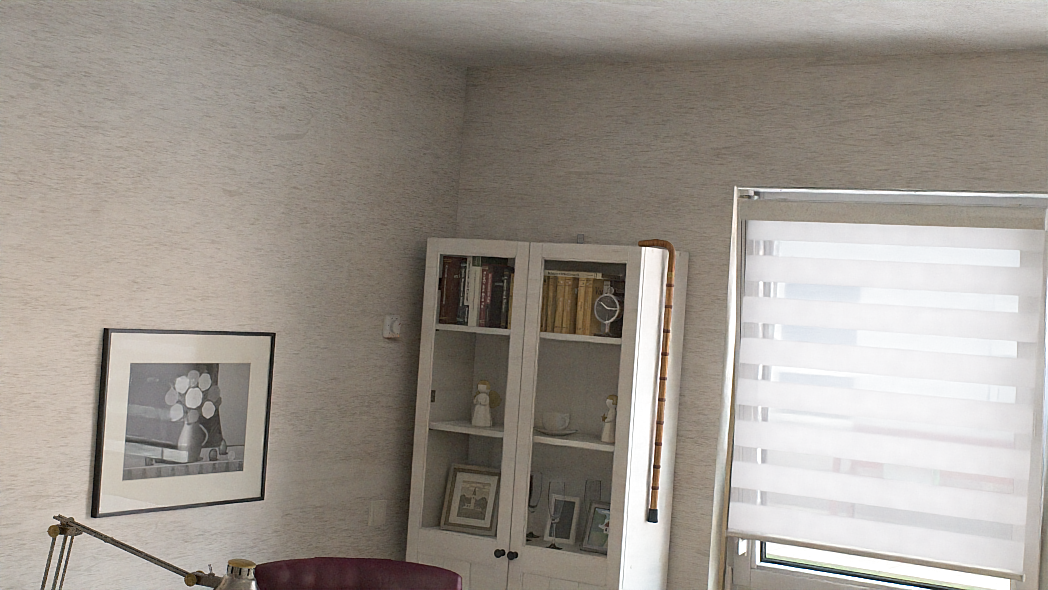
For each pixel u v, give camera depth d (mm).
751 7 4035
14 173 3856
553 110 5235
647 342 4727
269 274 4649
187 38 4318
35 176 3910
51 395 3991
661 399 4770
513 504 4881
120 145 4137
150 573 4313
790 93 4774
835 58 4699
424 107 5242
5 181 3835
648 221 5024
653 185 5019
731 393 4891
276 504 4732
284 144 4673
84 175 4041
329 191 4857
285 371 4733
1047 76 4357
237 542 4598
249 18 4518
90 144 4052
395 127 5117
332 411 4929
